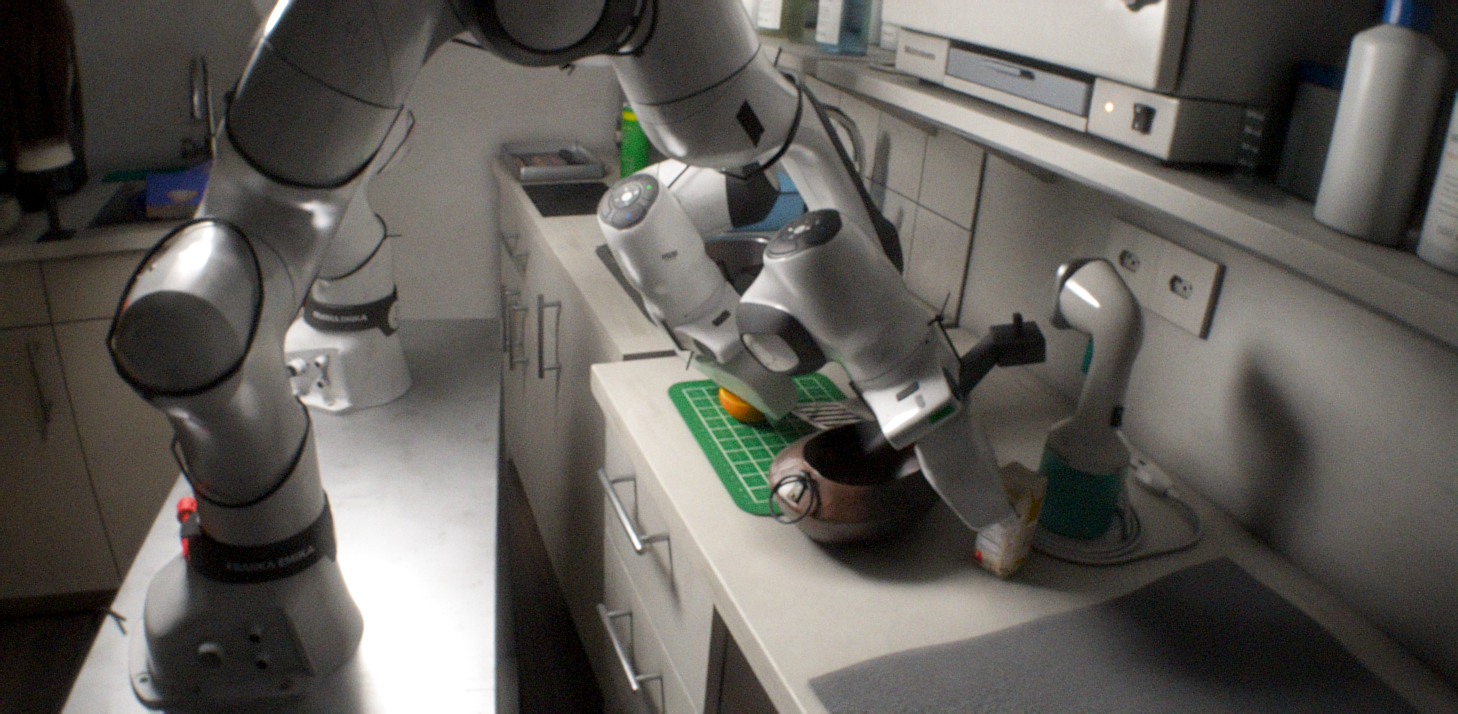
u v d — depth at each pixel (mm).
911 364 740
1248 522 939
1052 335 1237
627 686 1296
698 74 633
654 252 896
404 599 840
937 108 908
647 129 687
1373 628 773
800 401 1143
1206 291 961
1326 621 785
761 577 826
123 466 1688
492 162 2227
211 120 1893
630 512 1170
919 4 907
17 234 1479
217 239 592
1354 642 755
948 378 731
